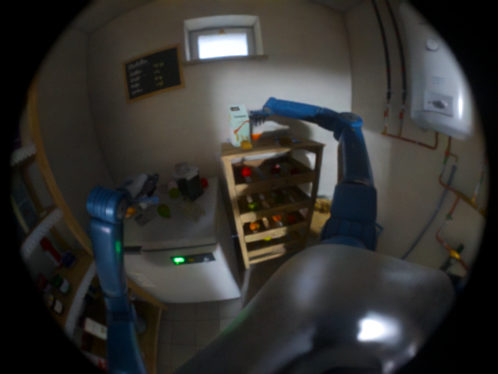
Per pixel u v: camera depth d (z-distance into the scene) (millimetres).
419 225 582
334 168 1424
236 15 625
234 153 693
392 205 861
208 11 567
